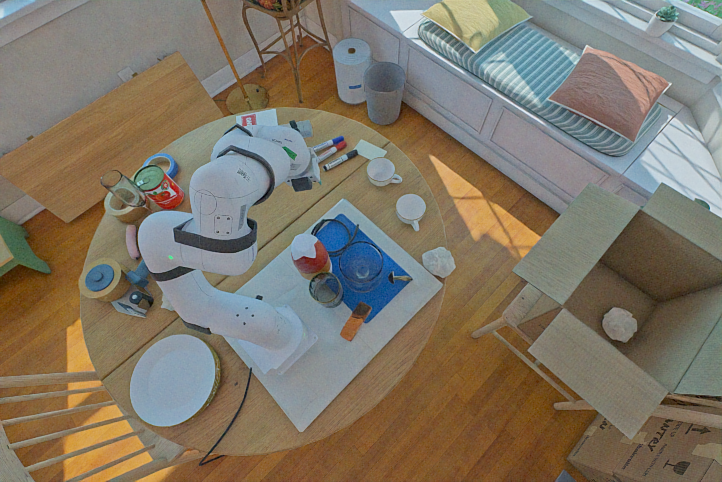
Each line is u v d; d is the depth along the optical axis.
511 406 1.493
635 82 1.387
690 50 1.392
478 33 1.567
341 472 1.425
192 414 0.796
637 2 1.467
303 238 0.772
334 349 0.860
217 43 2.081
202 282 0.624
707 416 0.796
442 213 1.869
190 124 2.059
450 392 1.525
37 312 1.746
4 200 1.836
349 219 0.999
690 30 1.394
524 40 1.653
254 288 0.930
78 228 1.926
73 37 1.591
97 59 1.712
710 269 0.963
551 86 1.534
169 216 0.489
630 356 1.079
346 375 0.835
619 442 1.225
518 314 1.196
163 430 0.825
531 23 1.781
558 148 1.590
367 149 1.119
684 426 1.041
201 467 1.452
